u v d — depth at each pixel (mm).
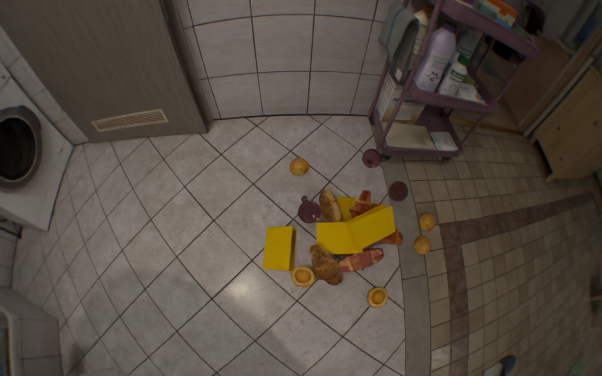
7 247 553
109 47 494
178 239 785
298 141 986
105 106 751
